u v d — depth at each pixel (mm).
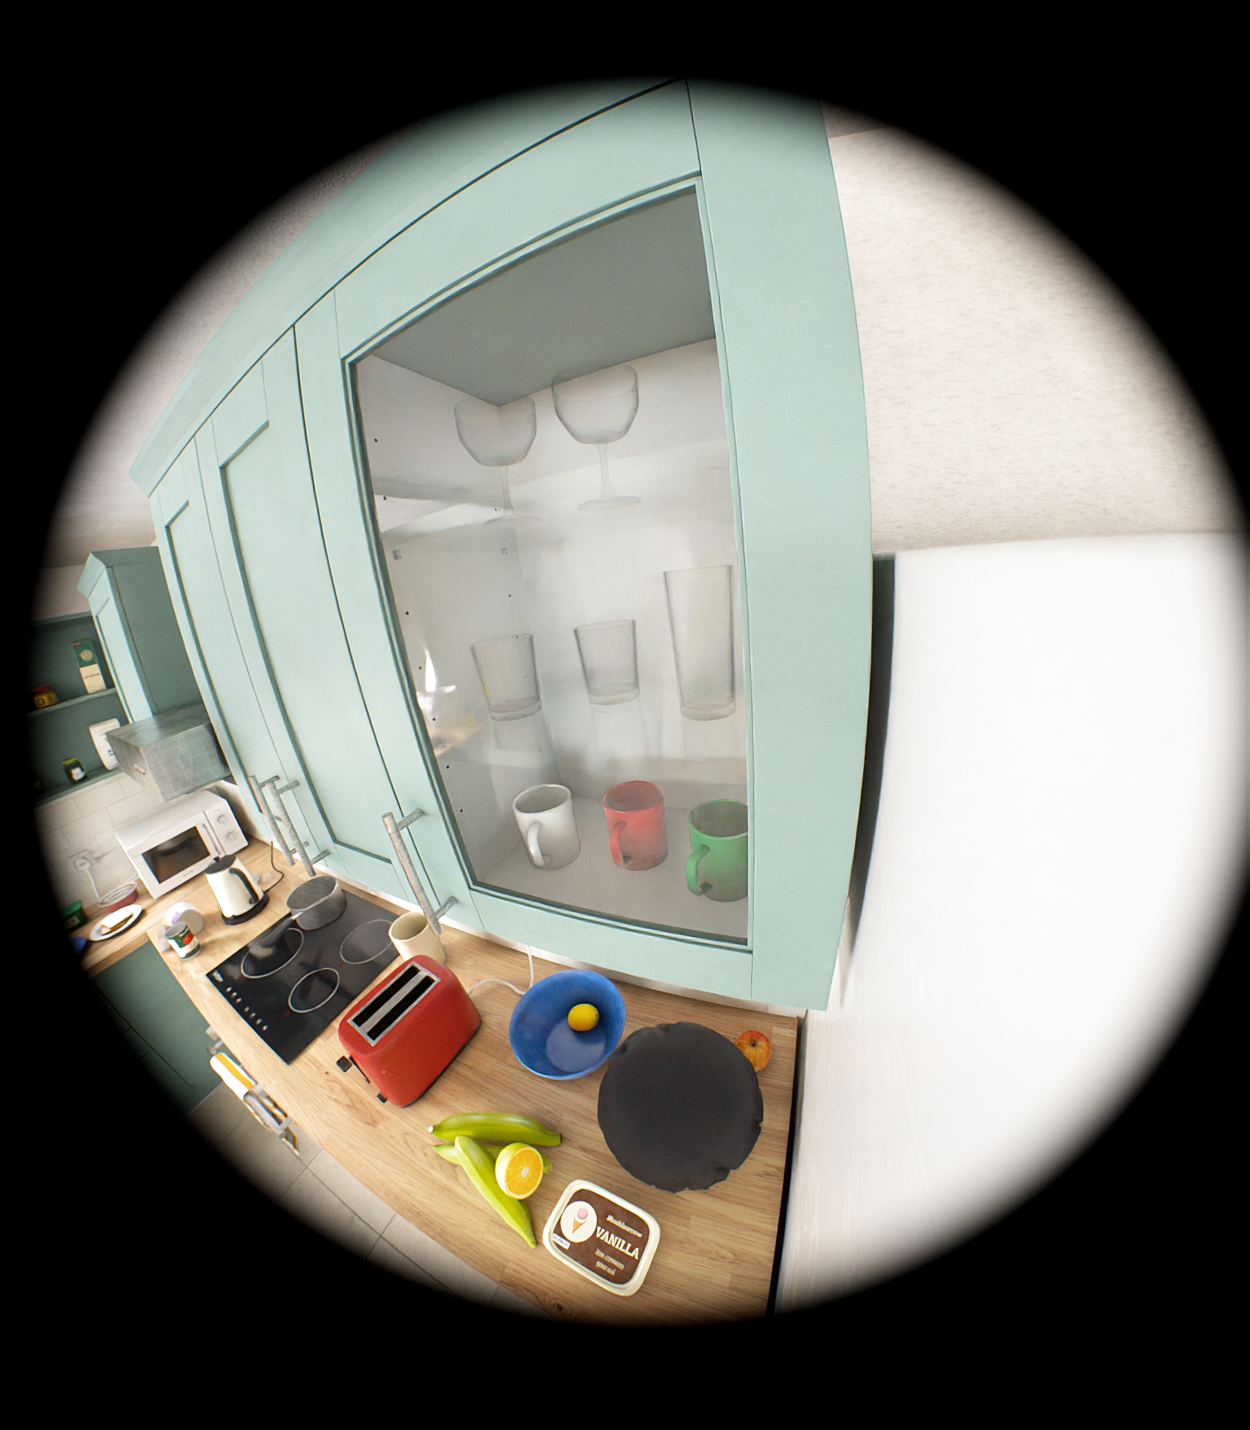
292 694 459
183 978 859
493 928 445
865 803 298
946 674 136
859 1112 189
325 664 395
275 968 935
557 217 183
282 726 484
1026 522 392
